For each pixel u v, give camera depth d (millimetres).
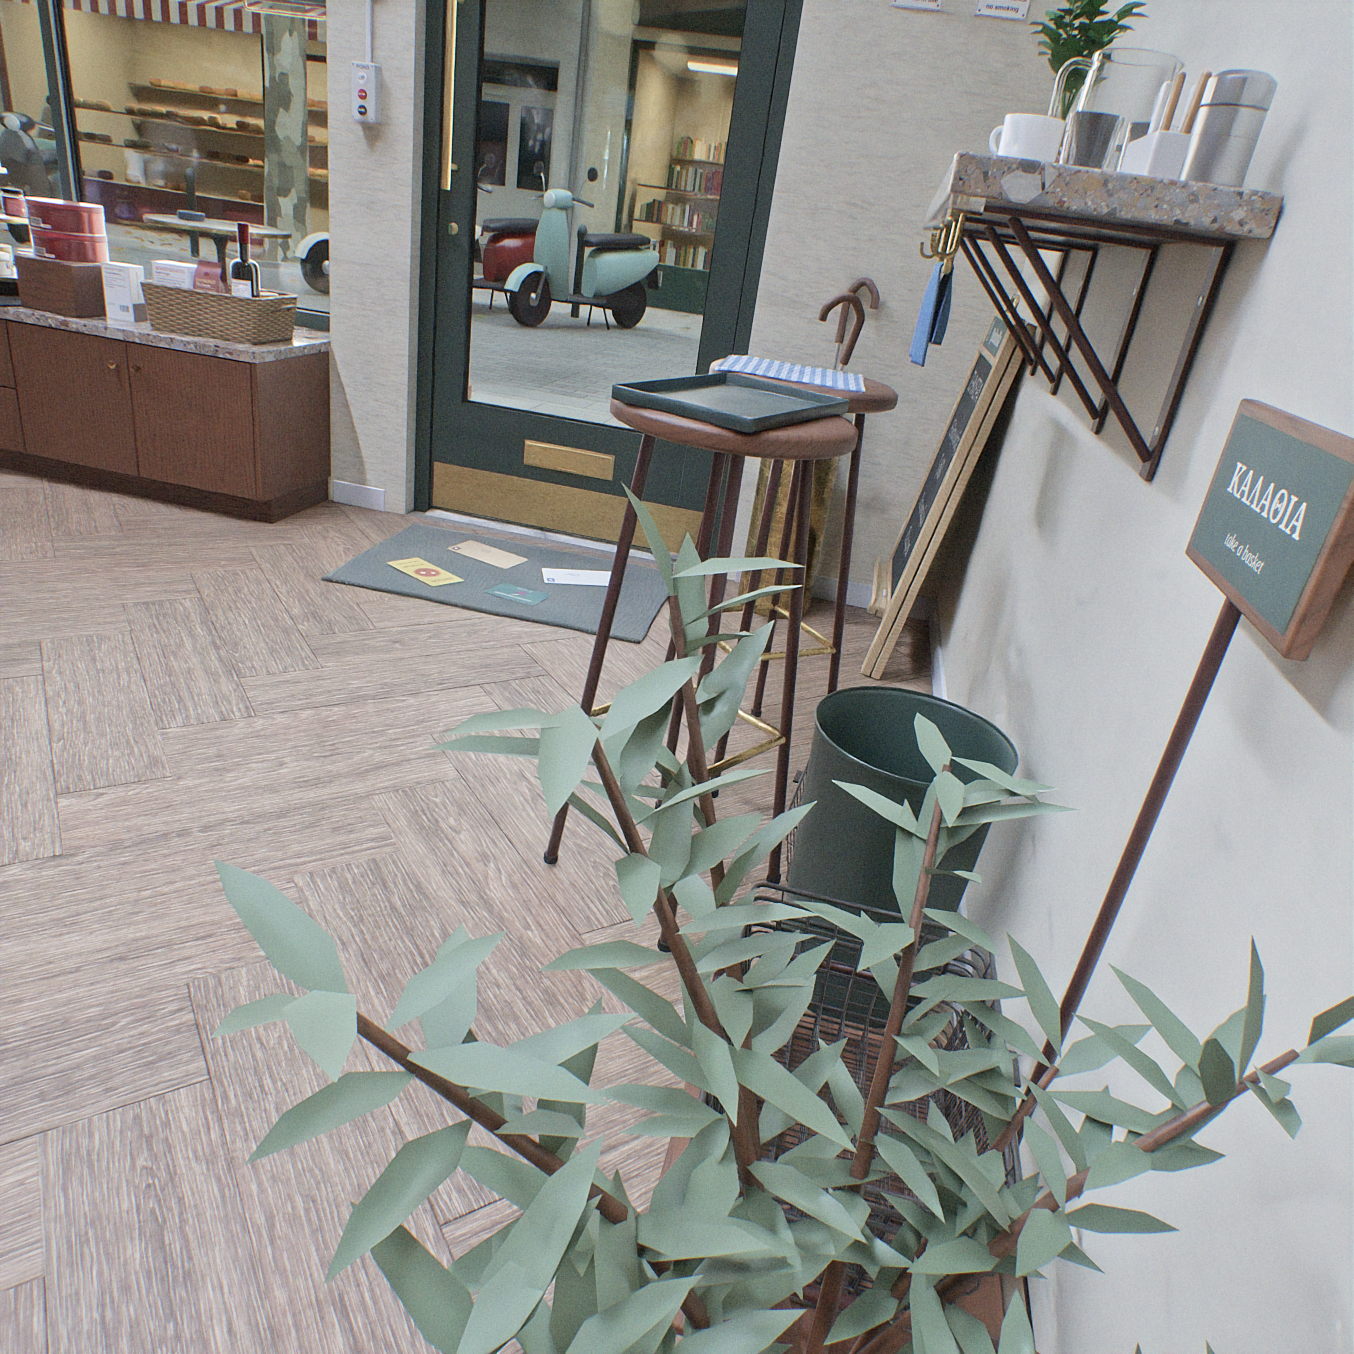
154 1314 870
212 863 1444
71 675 1890
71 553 2444
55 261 2659
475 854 1555
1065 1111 867
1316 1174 490
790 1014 394
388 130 2642
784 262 2560
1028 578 1561
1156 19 1479
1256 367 797
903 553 2517
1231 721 704
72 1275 891
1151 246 1182
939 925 992
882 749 1390
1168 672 852
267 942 242
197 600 2289
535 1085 235
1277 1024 556
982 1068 386
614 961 298
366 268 2807
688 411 1135
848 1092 406
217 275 2648
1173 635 859
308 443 2925
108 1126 1032
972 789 422
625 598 2666
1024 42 2257
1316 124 780
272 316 2708
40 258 2666
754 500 2648
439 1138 248
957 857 1192
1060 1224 343
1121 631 1012
